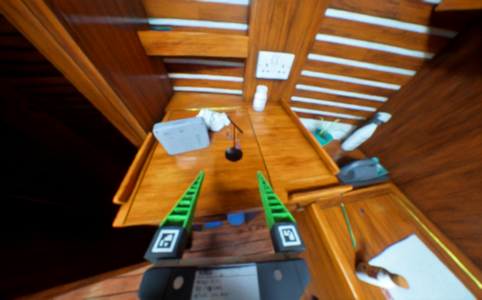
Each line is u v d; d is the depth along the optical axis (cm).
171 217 10.3
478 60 32.9
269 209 11.9
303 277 7.2
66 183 50.7
